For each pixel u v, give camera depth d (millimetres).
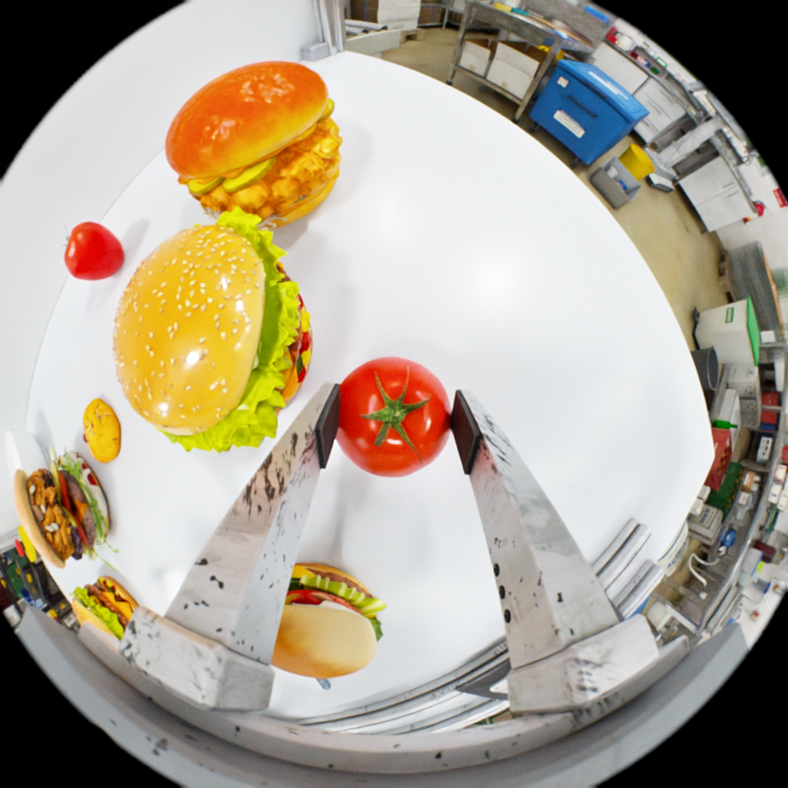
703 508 841
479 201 170
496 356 175
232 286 82
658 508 189
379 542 177
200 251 79
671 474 188
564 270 174
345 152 164
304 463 68
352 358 172
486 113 165
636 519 179
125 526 170
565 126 774
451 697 162
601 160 1037
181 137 64
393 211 168
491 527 62
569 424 179
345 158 164
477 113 165
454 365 174
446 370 174
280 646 103
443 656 186
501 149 168
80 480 140
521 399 176
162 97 83
